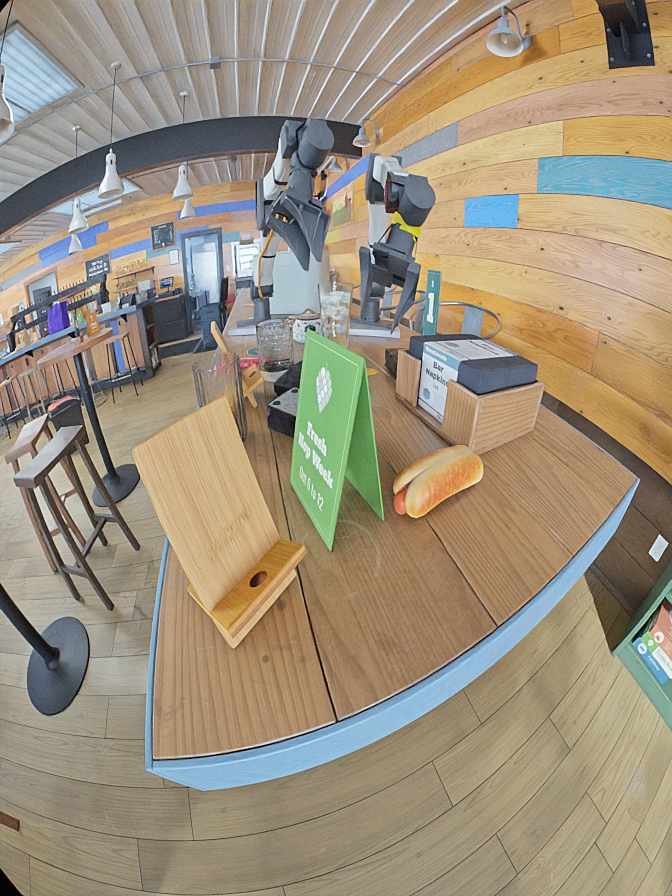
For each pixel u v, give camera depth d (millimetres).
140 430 2510
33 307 2621
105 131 1664
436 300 595
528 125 1149
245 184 5320
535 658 996
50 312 2473
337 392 216
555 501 288
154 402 3058
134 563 1307
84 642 841
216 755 111
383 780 696
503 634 179
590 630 1028
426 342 414
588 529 247
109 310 3219
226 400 182
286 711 138
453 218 2103
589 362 1249
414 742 801
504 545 243
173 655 151
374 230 723
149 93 1474
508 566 224
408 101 2168
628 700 676
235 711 133
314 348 246
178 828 442
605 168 812
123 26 574
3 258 2578
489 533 257
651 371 879
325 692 150
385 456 358
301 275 1095
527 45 838
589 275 1127
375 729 161
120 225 4381
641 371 937
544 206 1276
